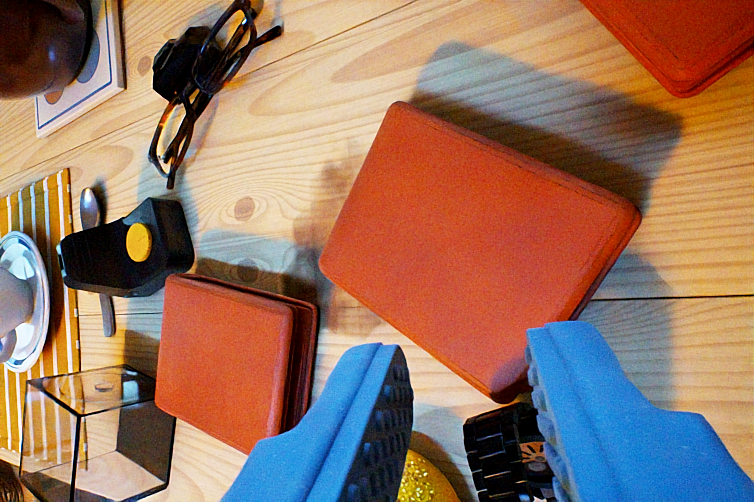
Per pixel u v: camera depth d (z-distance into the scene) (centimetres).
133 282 37.4
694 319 19.1
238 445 29.7
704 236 18.9
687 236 19.2
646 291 20.0
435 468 24.5
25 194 53.3
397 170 23.2
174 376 33.2
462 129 21.5
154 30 39.8
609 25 20.2
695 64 16.6
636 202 20.2
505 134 23.3
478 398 24.2
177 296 33.1
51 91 44.3
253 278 33.3
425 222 22.3
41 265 47.5
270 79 32.3
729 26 16.0
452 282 21.6
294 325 29.0
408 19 26.3
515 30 23.0
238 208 34.1
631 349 20.3
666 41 17.1
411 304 22.8
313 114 30.2
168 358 33.7
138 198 41.2
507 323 20.2
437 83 25.4
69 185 47.9
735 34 16.0
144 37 40.6
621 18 18.0
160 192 39.4
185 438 37.7
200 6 36.4
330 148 29.4
